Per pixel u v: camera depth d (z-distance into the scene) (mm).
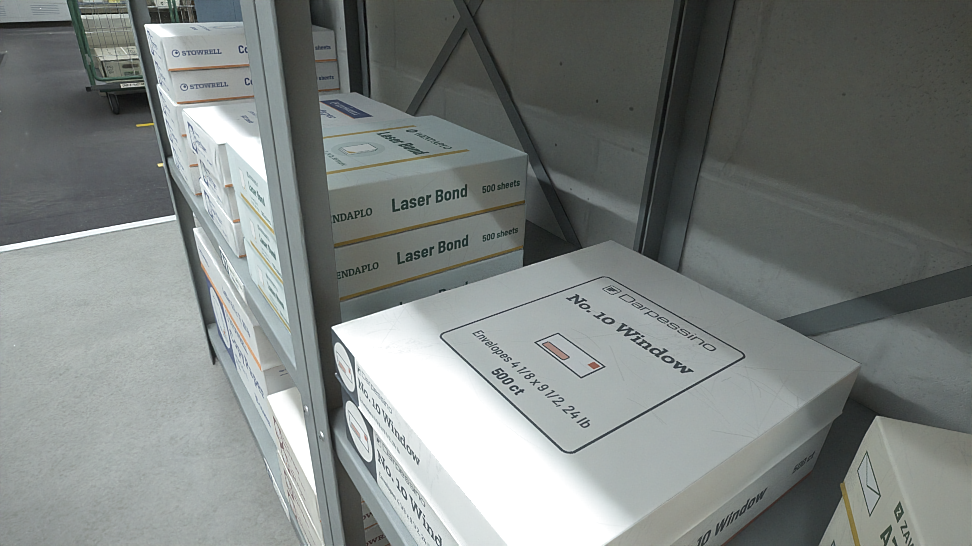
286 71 389
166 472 1109
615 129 751
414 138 689
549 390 384
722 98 614
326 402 526
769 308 630
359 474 467
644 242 707
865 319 542
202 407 1274
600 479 318
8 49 5999
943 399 507
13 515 1009
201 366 1402
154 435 1194
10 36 6971
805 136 552
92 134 3188
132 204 2302
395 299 622
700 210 673
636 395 382
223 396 1309
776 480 421
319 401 494
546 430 351
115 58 3491
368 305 604
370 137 687
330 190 529
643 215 697
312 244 453
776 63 557
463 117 1047
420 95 1148
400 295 624
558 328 451
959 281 471
